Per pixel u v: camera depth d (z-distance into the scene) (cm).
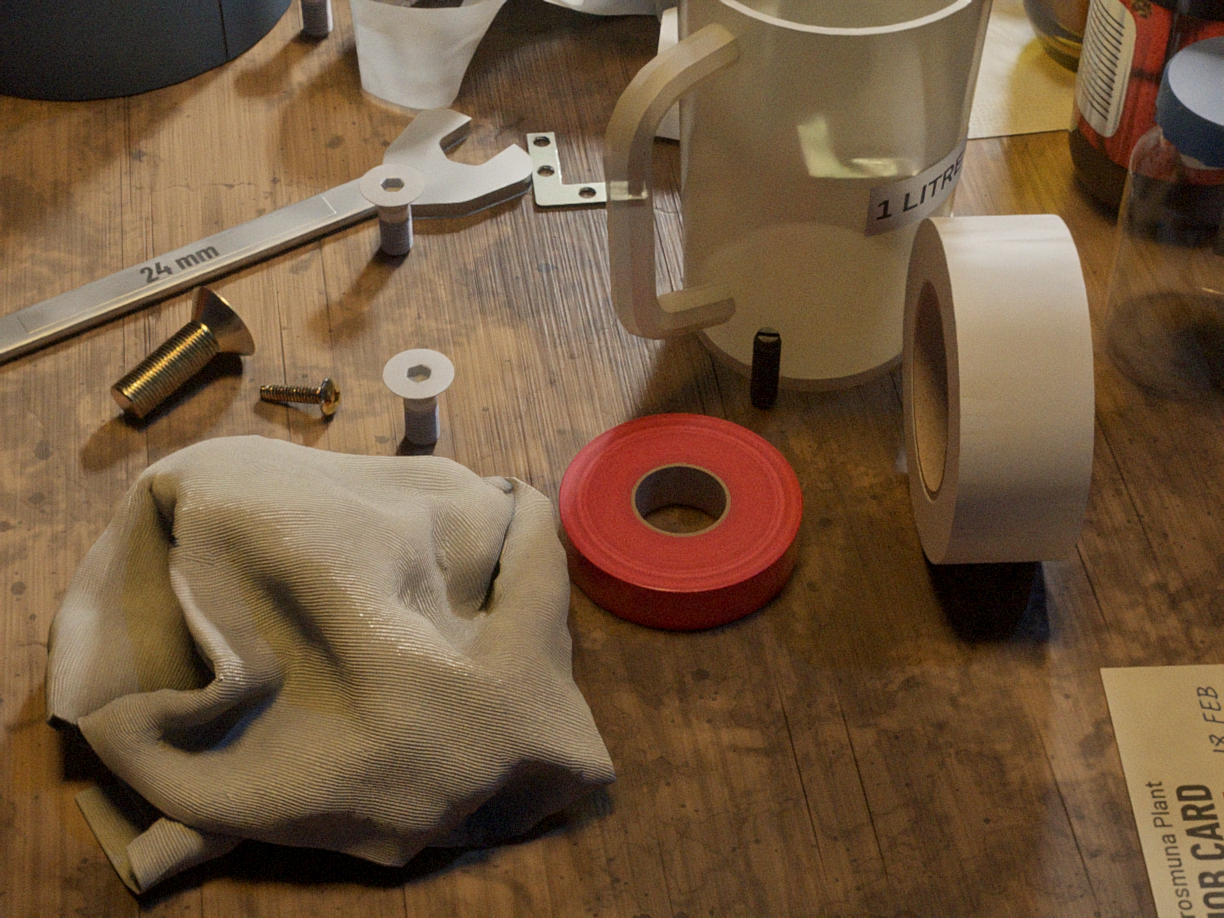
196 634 70.7
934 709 76.1
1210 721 75.7
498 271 90.2
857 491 82.6
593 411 85.2
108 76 96.5
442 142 94.8
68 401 85.4
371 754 69.2
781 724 75.7
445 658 69.6
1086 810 73.5
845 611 78.9
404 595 72.3
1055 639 78.1
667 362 86.9
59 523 81.4
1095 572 80.1
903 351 83.1
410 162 93.4
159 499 75.0
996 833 72.9
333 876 71.7
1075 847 72.5
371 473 77.2
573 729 72.1
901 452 83.9
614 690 76.6
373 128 96.1
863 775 74.3
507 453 83.7
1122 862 72.2
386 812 69.8
